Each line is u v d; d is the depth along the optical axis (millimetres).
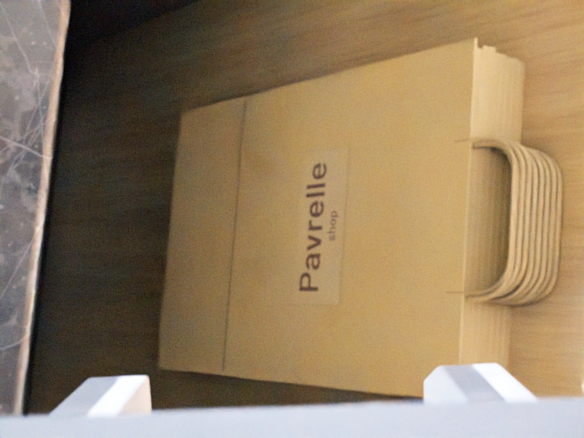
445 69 496
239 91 702
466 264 472
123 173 816
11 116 262
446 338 469
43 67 268
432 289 481
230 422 62
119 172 821
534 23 504
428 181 494
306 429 60
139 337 758
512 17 516
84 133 882
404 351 489
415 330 486
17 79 263
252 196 607
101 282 817
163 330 663
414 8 575
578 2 485
